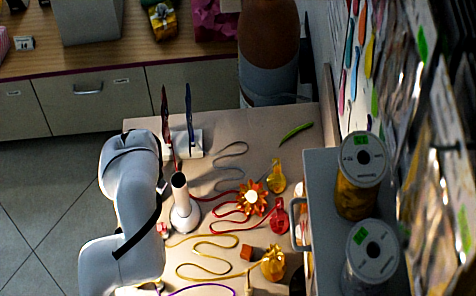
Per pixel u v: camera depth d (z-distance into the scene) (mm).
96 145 2699
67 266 2430
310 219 885
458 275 494
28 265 2434
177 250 1466
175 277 1434
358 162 809
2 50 2332
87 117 2559
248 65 1791
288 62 1771
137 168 1066
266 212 1505
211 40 2340
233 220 1498
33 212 2550
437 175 487
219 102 2550
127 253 1029
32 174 2640
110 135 2721
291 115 1637
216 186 1544
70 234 2497
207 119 1640
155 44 2349
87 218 2530
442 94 468
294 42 1740
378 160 809
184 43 2345
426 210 522
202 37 2327
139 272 1034
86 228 2508
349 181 801
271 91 1838
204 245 1470
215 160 1580
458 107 483
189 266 1446
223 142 1604
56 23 2428
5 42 2342
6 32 2329
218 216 1502
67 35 2322
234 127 1625
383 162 808
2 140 2633
